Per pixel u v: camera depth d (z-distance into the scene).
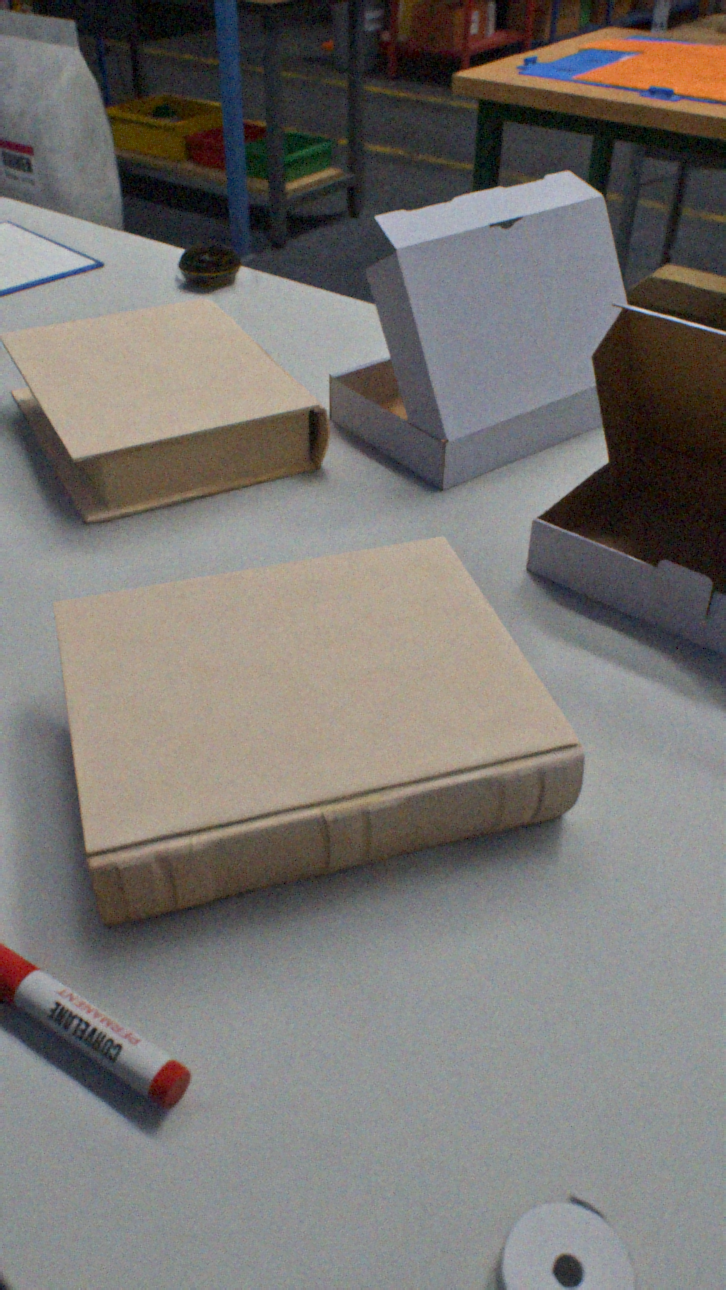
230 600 0.646
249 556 0.790
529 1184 0.435
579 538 0.731
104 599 0.646
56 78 3.406
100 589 0.756
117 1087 0.466
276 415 0.842
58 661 0.693
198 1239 0.417
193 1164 0.440
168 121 4.311
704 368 0.720
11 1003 0.498
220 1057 0.477
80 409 0.844
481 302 0.845
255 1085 0.467
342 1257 0.413
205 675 0.592
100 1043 0.463
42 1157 0.442
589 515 0.830
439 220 0.832
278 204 3.786
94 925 0.532
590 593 0.749
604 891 0.551
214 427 0.822
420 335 0.815
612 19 7.050
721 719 0.655
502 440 0.879
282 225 3.846
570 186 0.905
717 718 0.655
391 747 0.548
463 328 0.837
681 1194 0.432
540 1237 0.402
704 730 0.647
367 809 0.524
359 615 0.636
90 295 1.194
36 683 0.676
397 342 0.839
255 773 0.533
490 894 0.549
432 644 0.615
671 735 0.643
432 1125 0.454
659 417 0.801
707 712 0.660
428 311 0.818
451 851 0.571
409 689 0.584
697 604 0.692
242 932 0.530
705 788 0.609
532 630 0.723
